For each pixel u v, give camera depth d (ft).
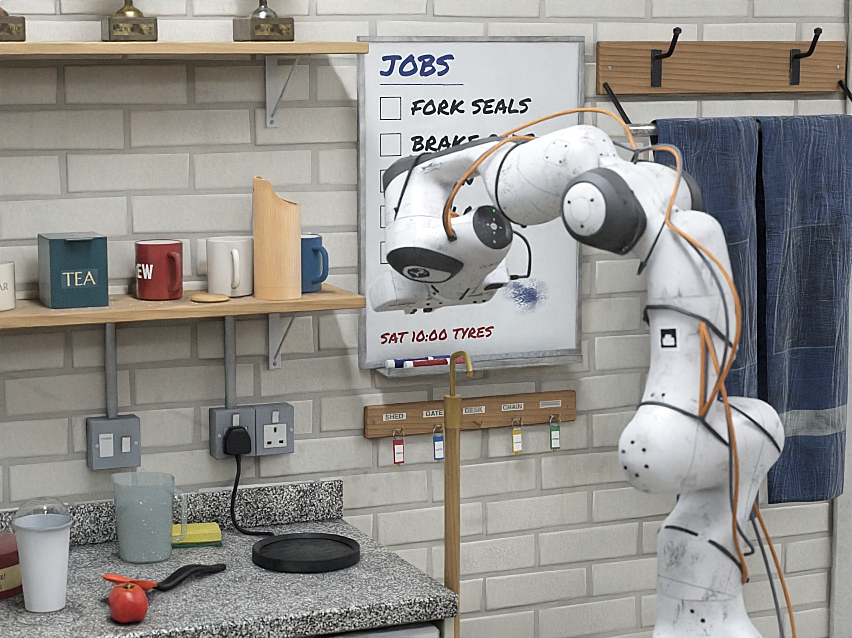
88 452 10.804
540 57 11.577
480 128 11.485
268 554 10.426
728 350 7.948
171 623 9.371
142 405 10.956
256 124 10.985
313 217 11.200
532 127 11.619
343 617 9.628
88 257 10.212
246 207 11.029
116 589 9.363
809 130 11.870
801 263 12.004
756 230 11.994
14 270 10.173
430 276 9.089
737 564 8.053
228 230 11.007
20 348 10.625
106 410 10.815
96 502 10.856
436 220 9.000
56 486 10.817
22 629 9.276
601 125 11.851
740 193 11.677
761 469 8.094
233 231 11.026
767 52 12.169
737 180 11.652
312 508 11.337
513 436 11.762
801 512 12.840
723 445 7.917
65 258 10.164
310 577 10.170
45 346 10.678
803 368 12.101
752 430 8.047
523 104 11.575
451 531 10.084
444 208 8.756
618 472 12.241
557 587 12.182
